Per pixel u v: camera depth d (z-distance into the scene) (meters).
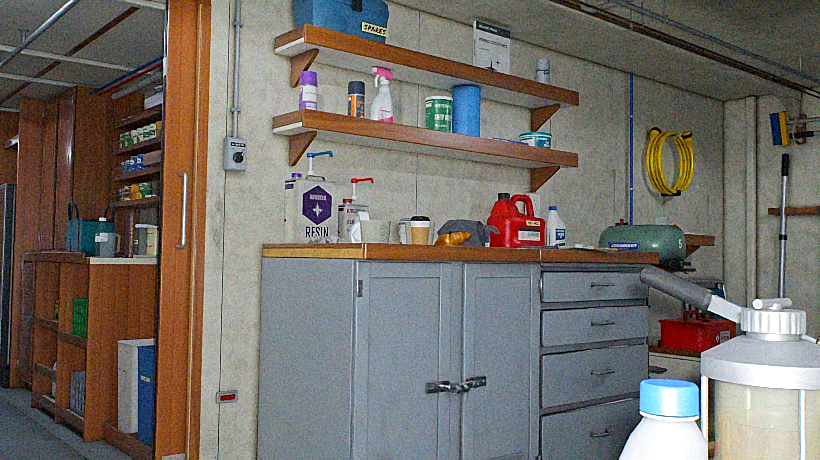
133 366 3.405
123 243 4.660
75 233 4.242
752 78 3.999
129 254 3.689
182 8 2.494
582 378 2.854
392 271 2.265
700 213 4.564
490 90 3.194
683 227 4.433
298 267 2.425
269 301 2.563
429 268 2.362
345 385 2.196
